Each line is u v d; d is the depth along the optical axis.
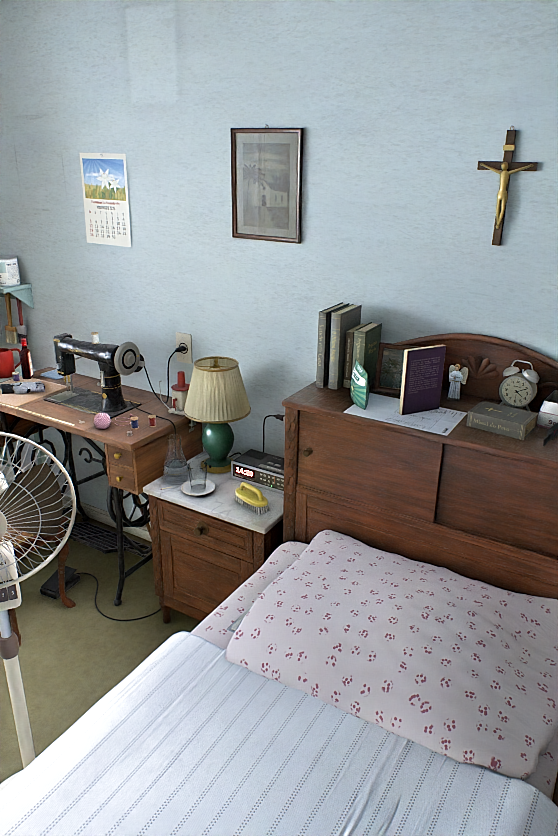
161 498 2.278
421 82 1.822
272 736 1.390
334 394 2.001
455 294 1.962
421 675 1.438
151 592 2.715
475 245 1.887
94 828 1.201
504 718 1.376
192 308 2.502
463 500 1.783
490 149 1.786
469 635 1.529
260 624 1.615
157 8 2.172
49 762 1.323
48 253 2.817
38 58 2.502
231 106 2.147
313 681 1.478
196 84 2.187
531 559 1.711
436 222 1.923
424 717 1.370
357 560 1.813
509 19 1.666
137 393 2.730
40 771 1.303
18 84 2.597
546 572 1.701
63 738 1.393
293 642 1.559
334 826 1.207
